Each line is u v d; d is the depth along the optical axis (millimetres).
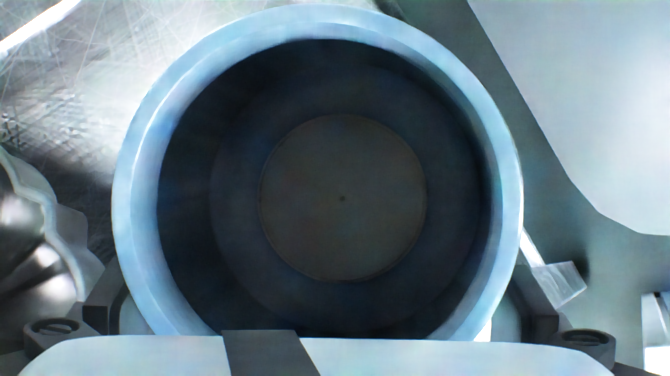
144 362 172
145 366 169
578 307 1466
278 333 191
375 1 679
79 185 709
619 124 579
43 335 205
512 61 616
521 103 1507
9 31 724
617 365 217
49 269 704
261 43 250
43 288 699
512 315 234
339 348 183
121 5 714
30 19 721
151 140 240
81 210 707
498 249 231
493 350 187
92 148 710
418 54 235
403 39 232
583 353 189
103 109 710
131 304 233
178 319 239
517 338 227
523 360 181
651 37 566
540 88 607
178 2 706
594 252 1468
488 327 645
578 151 599
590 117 589
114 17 715
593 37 576
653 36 566
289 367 164
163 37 706
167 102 236
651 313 954
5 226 711
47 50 723
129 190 231
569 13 583
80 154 711
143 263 235
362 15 233
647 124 572
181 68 232
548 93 604
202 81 252
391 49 253
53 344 201
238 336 187
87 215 706
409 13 1552
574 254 1474
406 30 233
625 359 1446
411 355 180
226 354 172
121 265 231
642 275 1452
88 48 717
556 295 969
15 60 728
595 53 577
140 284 231
